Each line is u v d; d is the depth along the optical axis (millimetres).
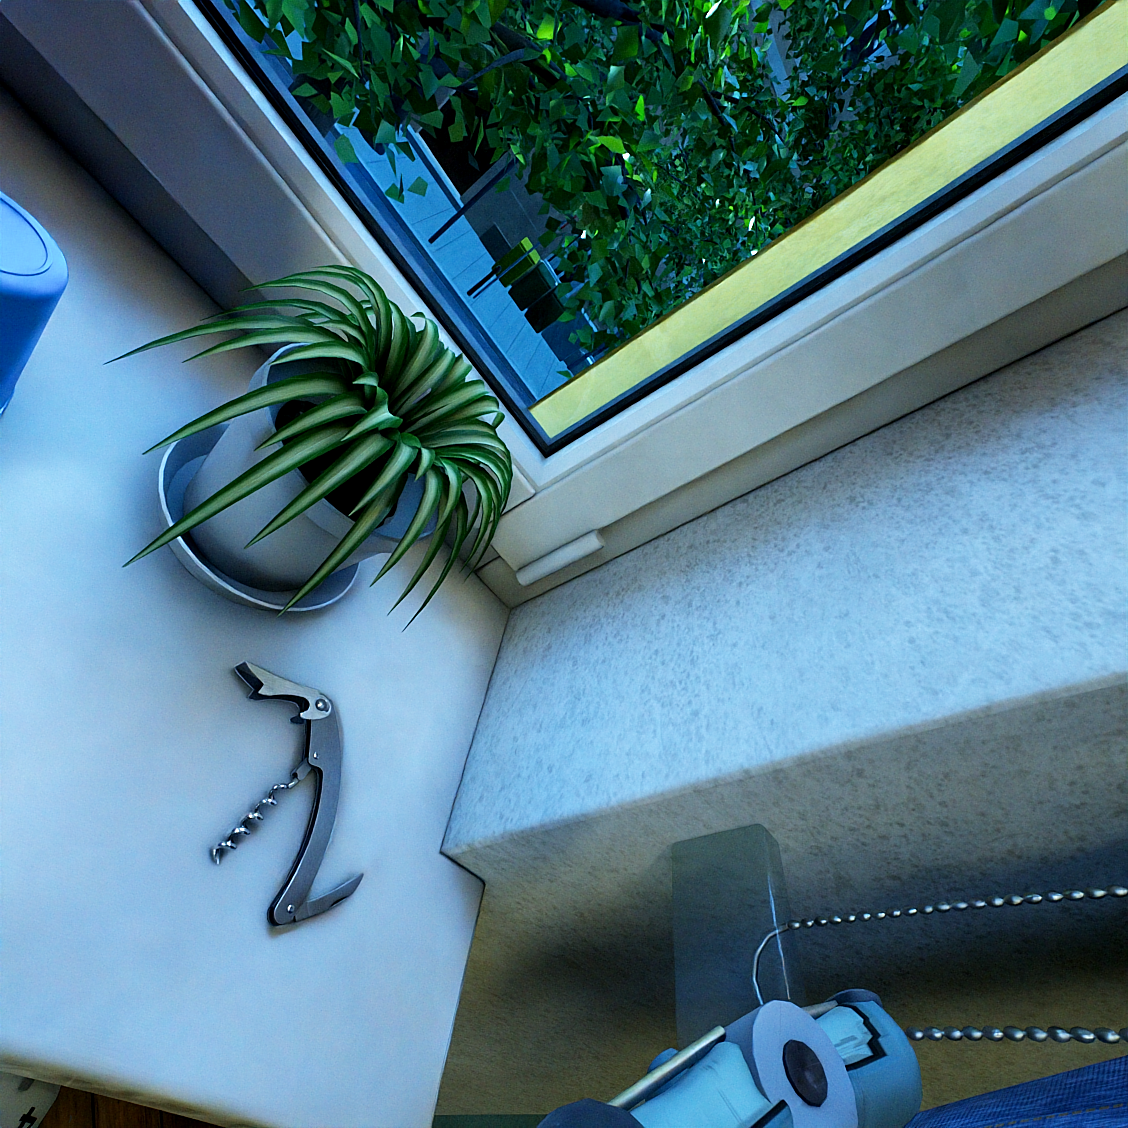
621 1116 73
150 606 293
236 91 334
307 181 356
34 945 217
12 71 352
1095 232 317
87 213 361
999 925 353
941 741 259
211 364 388
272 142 344
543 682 453
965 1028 223
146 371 346
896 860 324
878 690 277
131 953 236
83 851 236
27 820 228
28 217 223
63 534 276
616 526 494
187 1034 241
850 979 431
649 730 349
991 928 357
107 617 276
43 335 308
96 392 317
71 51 324
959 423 374
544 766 383
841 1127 81
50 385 300
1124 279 347
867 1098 88
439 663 451
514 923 445
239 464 282
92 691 260
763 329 386
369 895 326
